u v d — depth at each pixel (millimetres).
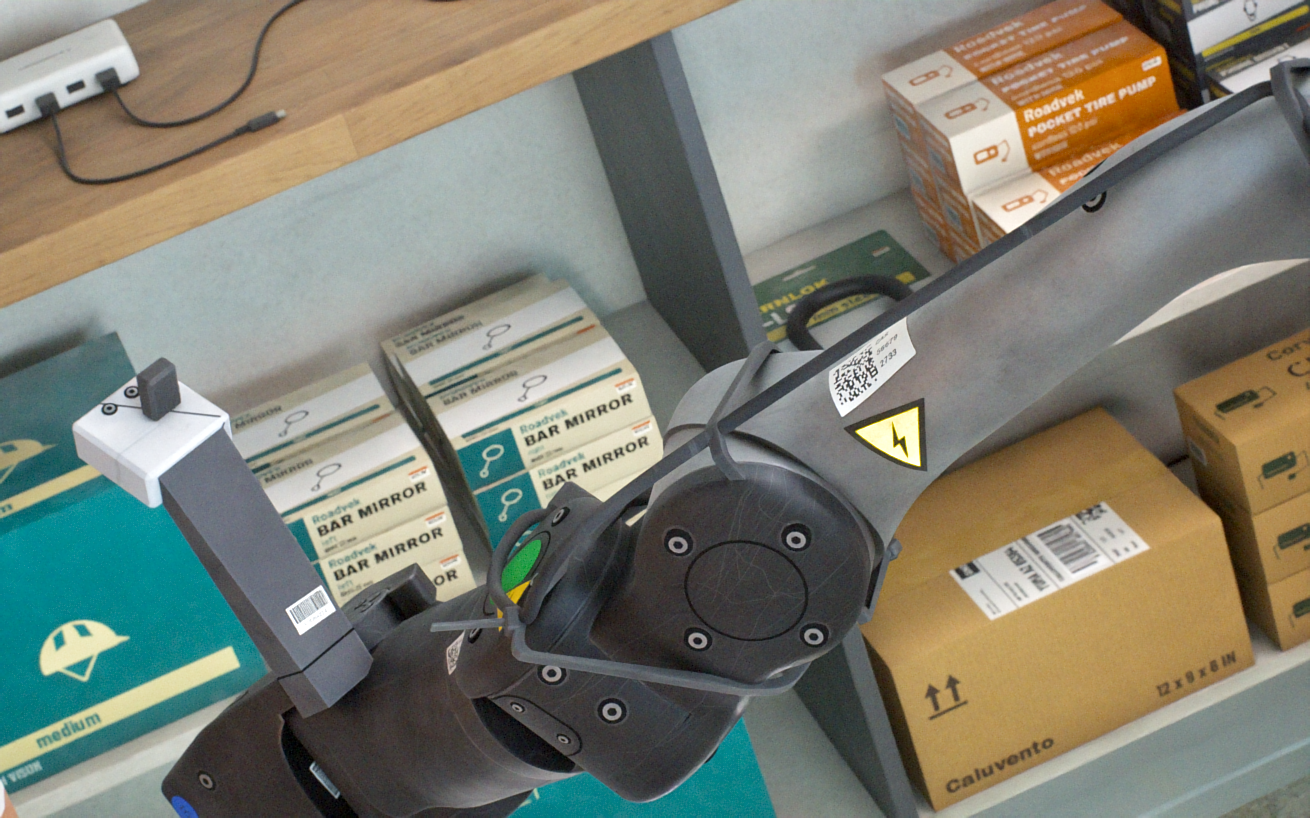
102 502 2449
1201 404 2818
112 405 1061
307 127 2354
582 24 2388
